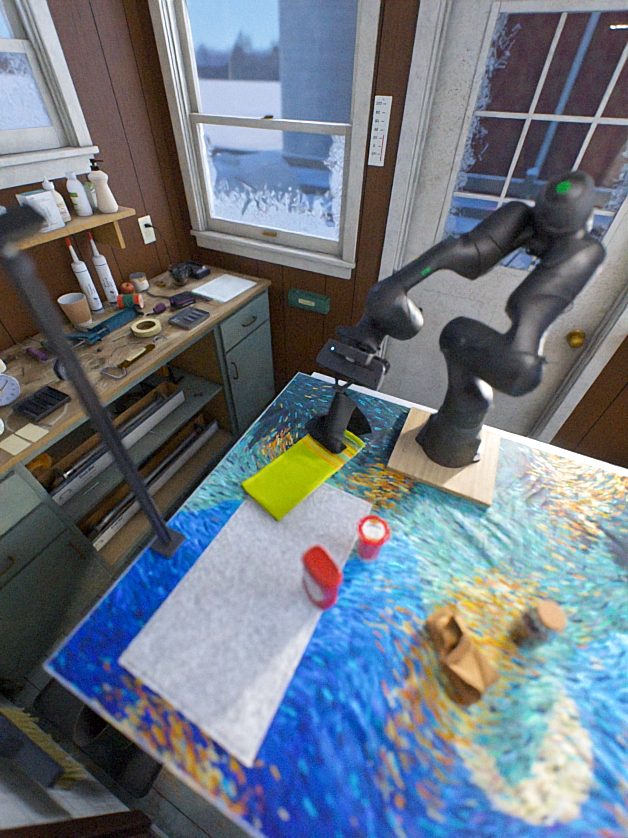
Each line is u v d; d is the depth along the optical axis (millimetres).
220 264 2012
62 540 1230
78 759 1201
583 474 1016
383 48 1167
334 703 631
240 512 898
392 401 1231
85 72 1330
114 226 1458
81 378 497
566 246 731
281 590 764
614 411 1543
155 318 1573
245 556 816
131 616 725
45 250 1402
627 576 807
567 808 546
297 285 1870
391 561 820
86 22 1284
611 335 1361
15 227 370
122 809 1084
